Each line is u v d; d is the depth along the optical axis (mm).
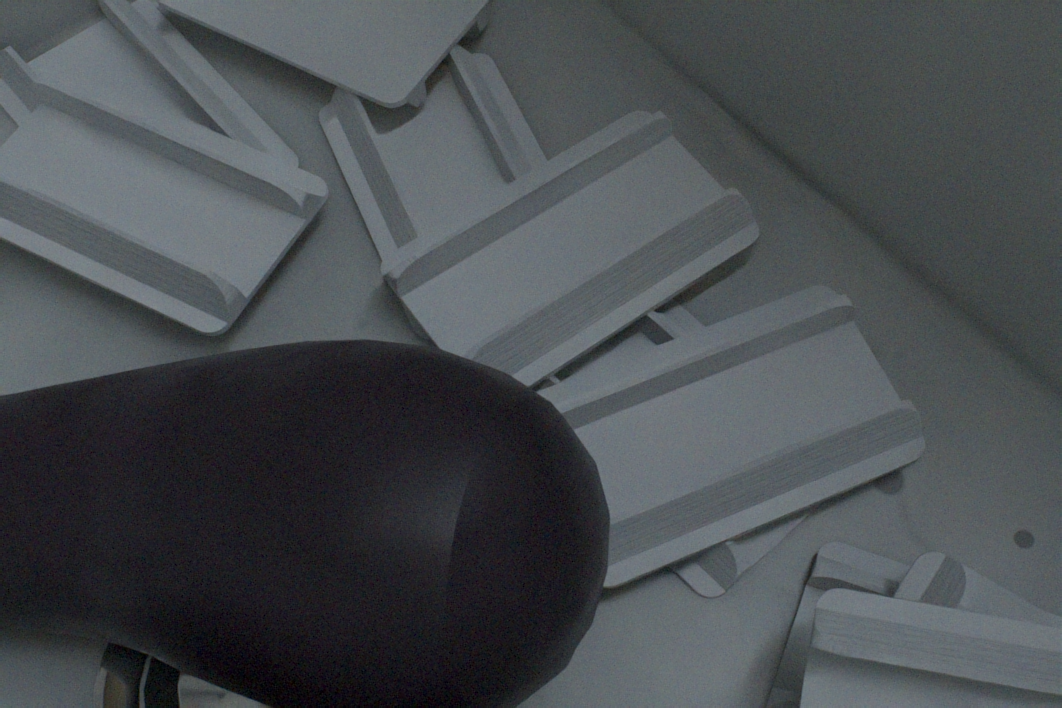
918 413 430
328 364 331
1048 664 335
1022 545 409
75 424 344
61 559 333
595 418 403
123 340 442
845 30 394
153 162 450
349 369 328
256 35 476
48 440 343
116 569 324
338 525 298
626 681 389
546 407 340
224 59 498
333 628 298
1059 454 423
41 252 433
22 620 351
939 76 373
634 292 424
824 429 404
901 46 378
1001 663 333
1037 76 342
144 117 459
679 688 389
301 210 434
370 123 461
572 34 504
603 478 396
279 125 484
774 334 405
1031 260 394
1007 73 350
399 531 296
